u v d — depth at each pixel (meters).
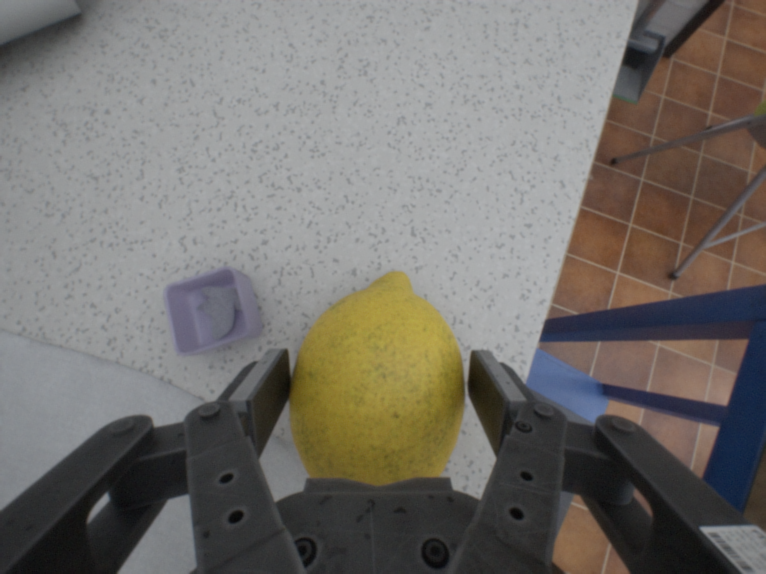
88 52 0.210
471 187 0.194
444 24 0.216
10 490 0.162
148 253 0.185
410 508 0.059
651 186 1.184
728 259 1.136
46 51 0.210
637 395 0.787
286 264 0.185
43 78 0.206
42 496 0.057
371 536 0.053
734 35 1.311
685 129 1.229
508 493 0.055
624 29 0.216
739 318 0.275
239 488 0.055
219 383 0.173
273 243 0.187
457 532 0.054
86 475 0.062
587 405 0.900
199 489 0.055
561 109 0.205
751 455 0.219
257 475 0.058
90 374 0.172
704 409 0.615
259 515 0.050
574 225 1.154
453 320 0.180
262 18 0.215
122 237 0.187
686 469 0.067
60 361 0.173
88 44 0.211
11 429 0.167
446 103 0.205
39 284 0.182
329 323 0.121
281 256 0.186
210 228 0.188
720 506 0.059
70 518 0.056
